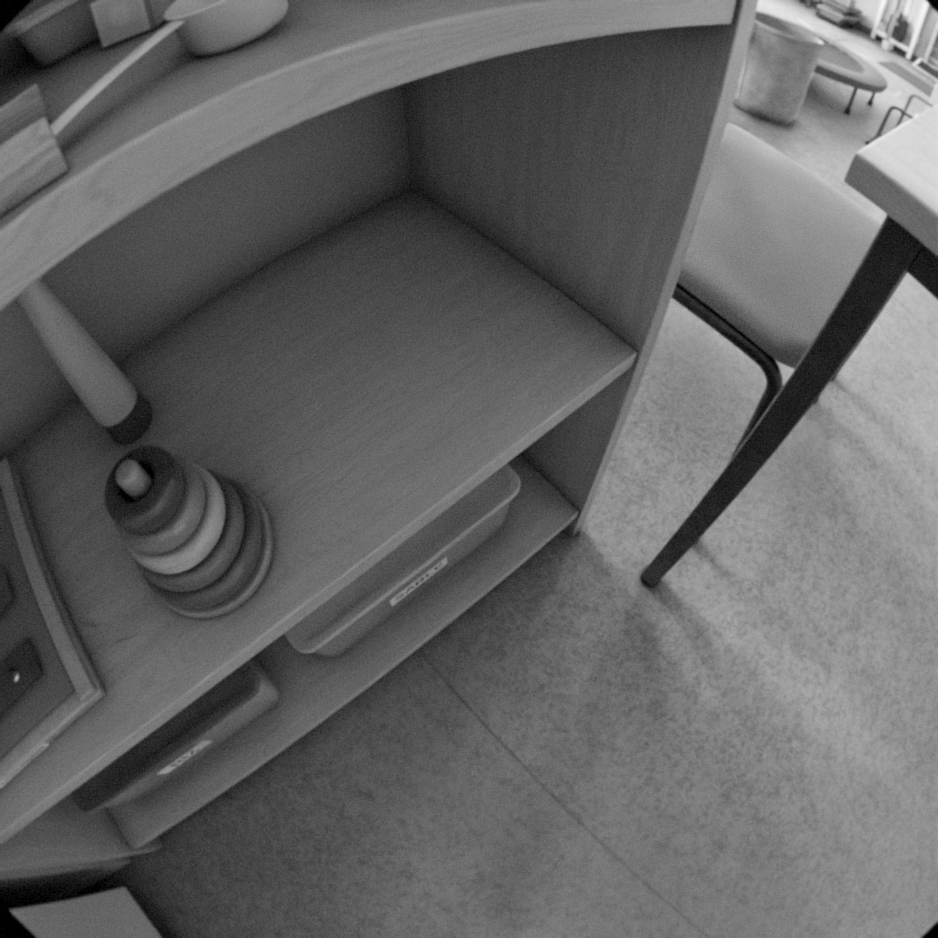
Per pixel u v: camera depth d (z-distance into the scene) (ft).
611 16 0.591
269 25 0.448
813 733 2.423
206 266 1.680
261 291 1.795
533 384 1.599
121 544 1.359
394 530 1.393
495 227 1.831
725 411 3.377
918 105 7.437
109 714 1.133
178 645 1.236
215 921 1.938
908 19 9.093
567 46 1.078
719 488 1.899
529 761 2.444
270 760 2.412
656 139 1.101
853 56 6.309
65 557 1.332
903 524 2.987
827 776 2.295
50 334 1.088
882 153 0.763
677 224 1.231
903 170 0.740
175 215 1.451
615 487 3.128
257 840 2.200
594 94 1.136
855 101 6.608
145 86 0.435
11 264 0.347
